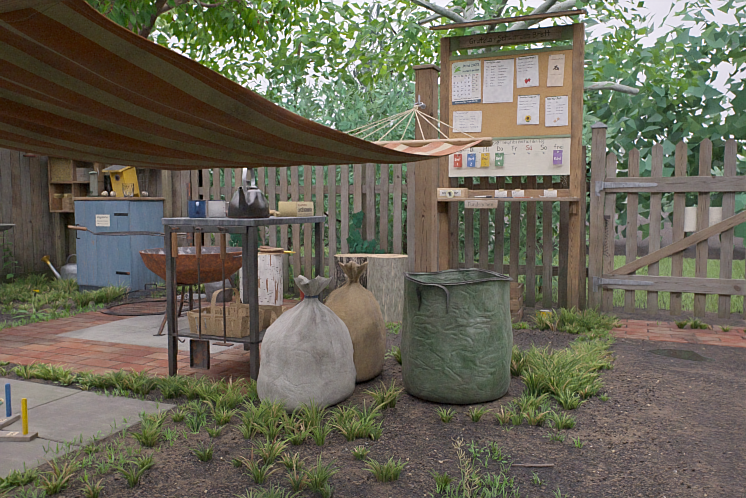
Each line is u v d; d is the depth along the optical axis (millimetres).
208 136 1303
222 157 1645
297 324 2419
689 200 11090
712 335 3818
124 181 5522
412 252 4880
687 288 4109
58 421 2316
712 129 11015
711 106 10310
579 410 2445
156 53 870
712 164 11178
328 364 2425
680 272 4139
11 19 763
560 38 4199
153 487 1785
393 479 1823
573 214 4236
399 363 3156
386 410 2451
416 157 1833
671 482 1817
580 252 4390
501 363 2513
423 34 12571
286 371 2368
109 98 1057
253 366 2700
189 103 1024
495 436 2174
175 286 2781
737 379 2877
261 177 5369
